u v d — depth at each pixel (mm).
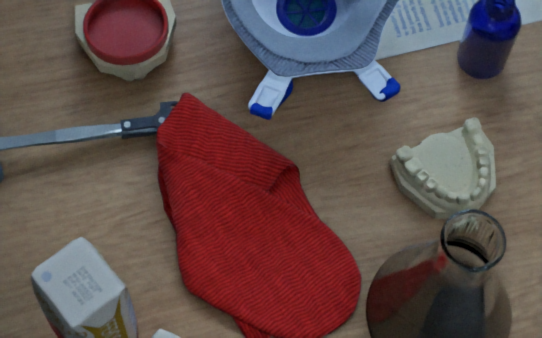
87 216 827
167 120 826
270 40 813
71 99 857
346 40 813
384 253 821
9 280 810
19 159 840
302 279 807
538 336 803
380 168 843
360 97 861
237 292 802
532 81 868
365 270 817
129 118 853
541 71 871
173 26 855
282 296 802
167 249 820
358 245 823
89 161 841
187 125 827
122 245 820
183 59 869
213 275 803
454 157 834
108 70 845
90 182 835
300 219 819
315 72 801
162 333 692
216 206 812
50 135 831
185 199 810
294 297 802
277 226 818
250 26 816
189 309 806
